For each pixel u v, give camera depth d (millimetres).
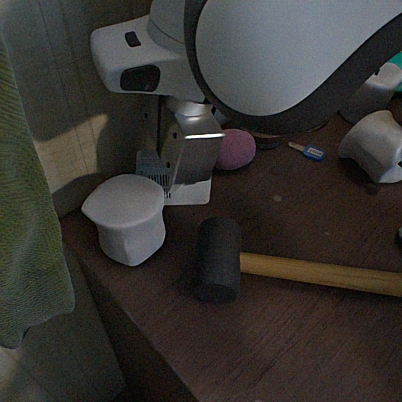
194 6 182
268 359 344
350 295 390
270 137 515
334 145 546
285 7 156
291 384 332
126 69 286
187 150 339
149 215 355
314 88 173
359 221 455
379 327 369
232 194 476
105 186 377
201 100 319
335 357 348
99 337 715
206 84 195
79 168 421
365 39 156
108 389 922
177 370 335
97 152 426
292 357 347
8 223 195
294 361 344
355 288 377
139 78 294
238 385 329
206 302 378
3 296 226
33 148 196
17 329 263
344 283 374
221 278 343
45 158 381
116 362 854
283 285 394
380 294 392
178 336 355
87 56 347
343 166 517
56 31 314
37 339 569
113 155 447
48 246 243
